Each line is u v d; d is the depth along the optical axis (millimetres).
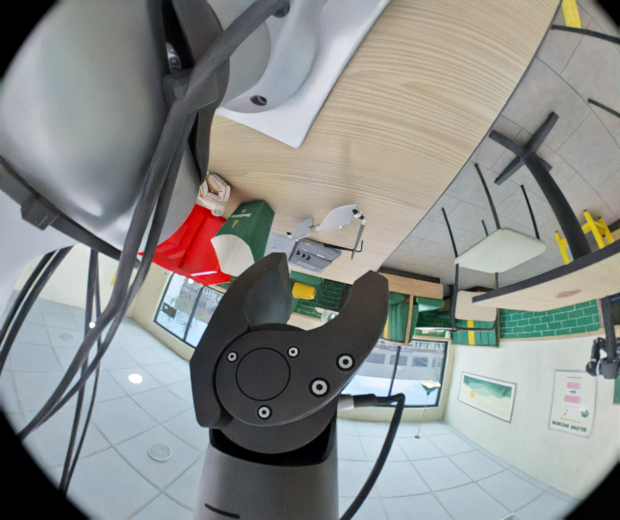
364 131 124
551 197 345
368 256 346
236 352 60
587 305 593
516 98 329
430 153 123
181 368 2074
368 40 61
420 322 3009
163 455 470
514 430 740
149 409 862
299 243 355
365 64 76
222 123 134
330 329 74
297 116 110
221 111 108
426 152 124
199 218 309
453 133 99
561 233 730
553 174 472
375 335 71
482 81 57
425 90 80
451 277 2123
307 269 537
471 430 1317
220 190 215
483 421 1240
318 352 64
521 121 391
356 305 88
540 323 1145
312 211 251
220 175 213
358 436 1654
